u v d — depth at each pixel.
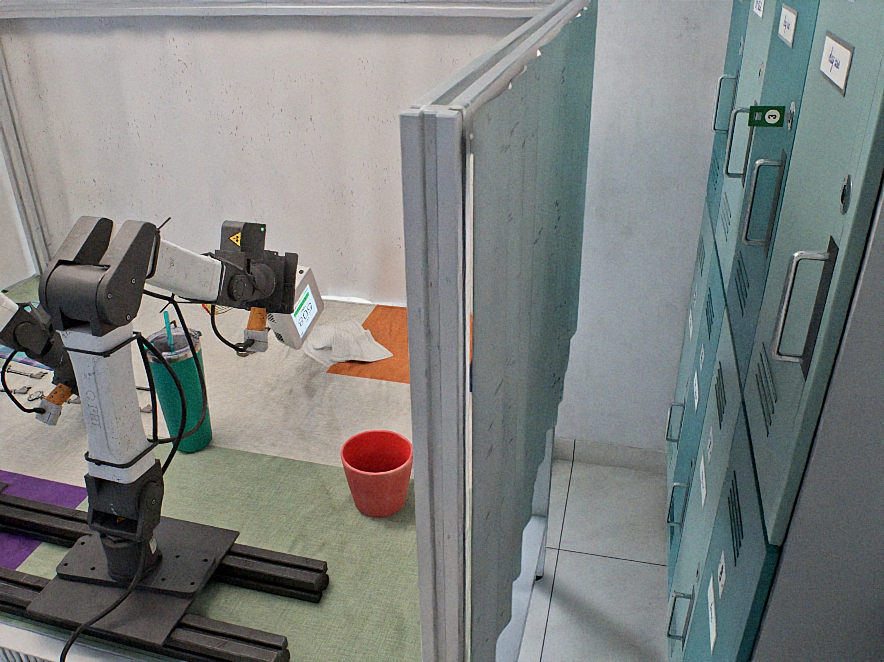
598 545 2.056
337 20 1.480
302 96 1.561
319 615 0.964
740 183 1.298
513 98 0.613
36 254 1.897
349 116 1.570
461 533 0.677
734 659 0.908
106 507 0.914
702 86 1.781
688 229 1.953
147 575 0.947
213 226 1.785
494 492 0.728
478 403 0.629
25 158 1.792
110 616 0.905
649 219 1.966
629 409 2.251
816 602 0.821
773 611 0.841
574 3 1.154
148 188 1.762
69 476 1.212
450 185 0.514
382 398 1.403
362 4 1.403
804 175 0.824
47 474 1.217
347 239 1.710
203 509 1.142
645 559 2.007
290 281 1.243
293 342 1.374
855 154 0.639
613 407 2.261
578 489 2.261
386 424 1.331
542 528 1.802
